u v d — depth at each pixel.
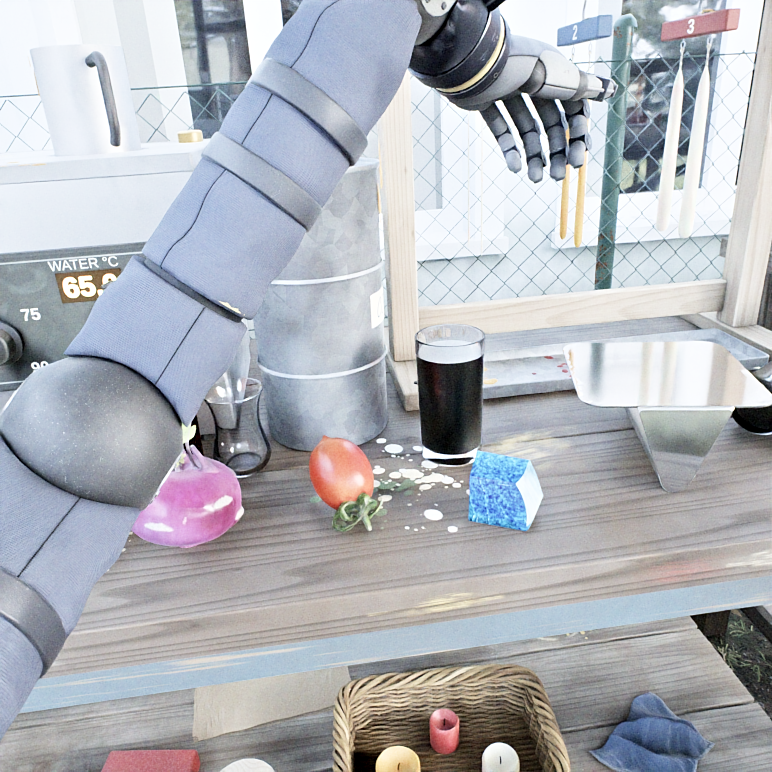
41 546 0.287
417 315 0.863
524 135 0.544
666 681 1.039
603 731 0.965
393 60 0.349
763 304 1.086
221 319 0.354
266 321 0.669
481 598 0.522
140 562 0.557
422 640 0.586
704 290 0.933
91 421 0.325
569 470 0.652
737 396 0.581
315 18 0.336
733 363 0.649
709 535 0.546
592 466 0.657
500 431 0.736
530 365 0.899
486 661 1.096
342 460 0.576
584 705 1.007
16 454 0.324
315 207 0.364
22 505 0.298
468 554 0.542
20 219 0.617
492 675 0.974
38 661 0.277
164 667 0.560
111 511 0.330
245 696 1.052
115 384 0.339
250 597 0.509
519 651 1.112
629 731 0.950
